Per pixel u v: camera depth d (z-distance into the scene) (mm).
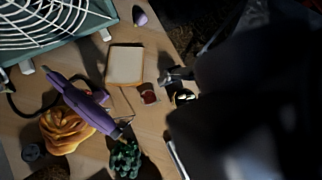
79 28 323
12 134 300
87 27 325
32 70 321
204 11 1289
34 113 313
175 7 1264
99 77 344
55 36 295
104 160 309
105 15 336
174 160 307
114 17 329
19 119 307
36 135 304
